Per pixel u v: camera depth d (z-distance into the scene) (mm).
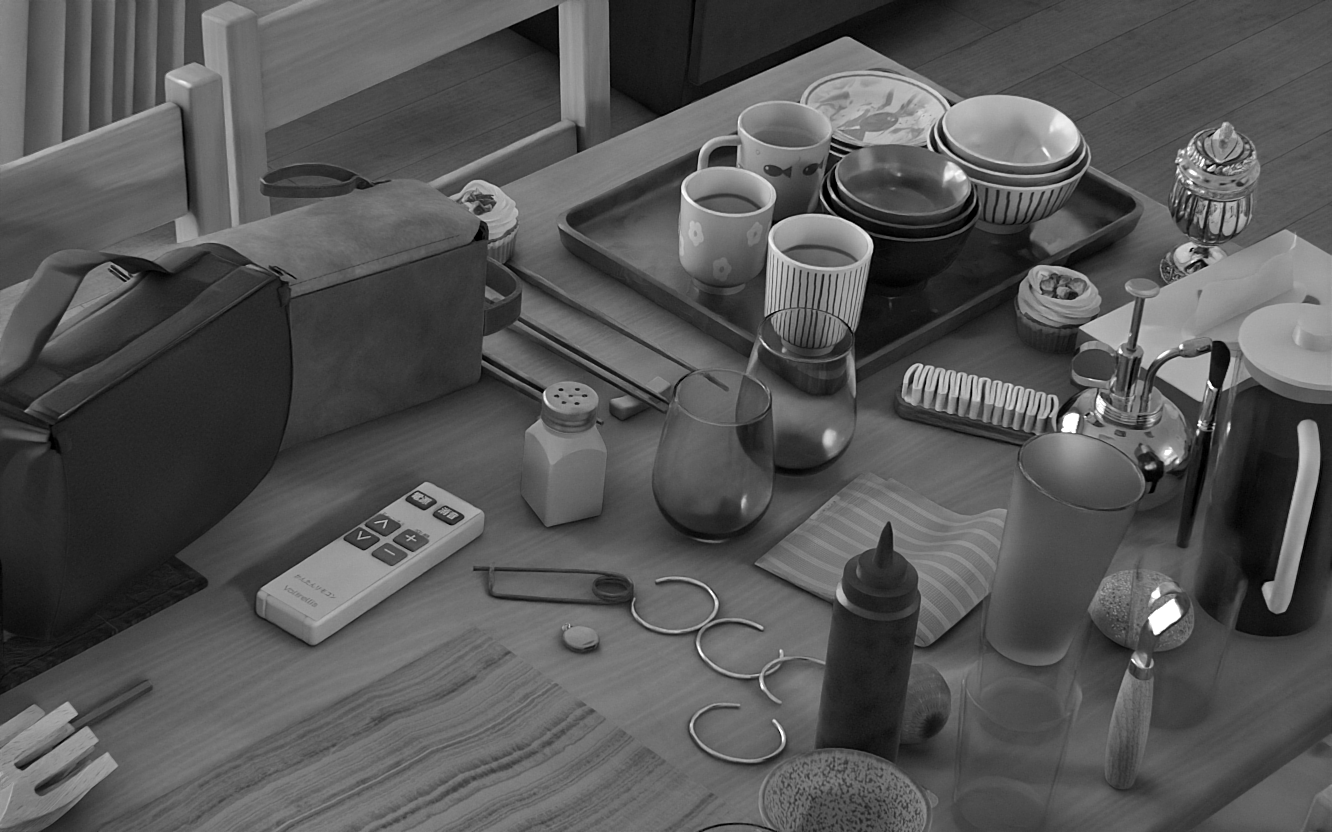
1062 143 3049
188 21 4455
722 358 2881
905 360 2899
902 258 2908
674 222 3027
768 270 2855
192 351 2467
